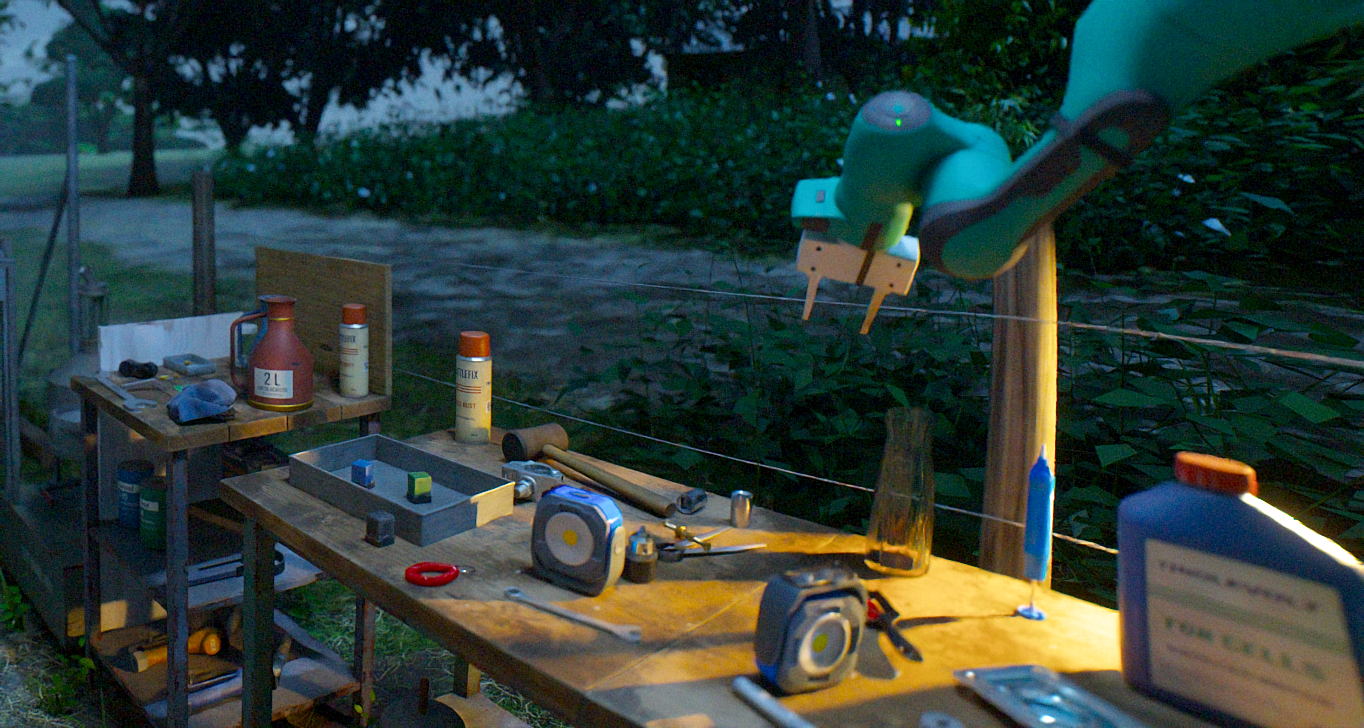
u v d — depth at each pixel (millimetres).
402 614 1000
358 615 1884
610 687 750
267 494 1345
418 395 4273
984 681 612
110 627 2220
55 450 2611
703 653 779
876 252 837
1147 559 592
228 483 1401
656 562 951
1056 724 557
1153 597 589
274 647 2045
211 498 2335
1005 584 779
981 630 707
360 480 1332
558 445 1389
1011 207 633
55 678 2020
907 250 829
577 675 780
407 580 1028
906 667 677
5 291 2892
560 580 969
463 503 1157
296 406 1800
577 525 956
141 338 2238
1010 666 625
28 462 3877
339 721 1910
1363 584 527
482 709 1511
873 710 627
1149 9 530
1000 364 906
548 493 999
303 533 1198
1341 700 531
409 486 1282
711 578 934
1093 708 569
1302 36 481
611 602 916
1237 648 558
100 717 1975
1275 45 489
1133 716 575
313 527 1210
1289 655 543
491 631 888
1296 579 539
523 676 819
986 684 608
